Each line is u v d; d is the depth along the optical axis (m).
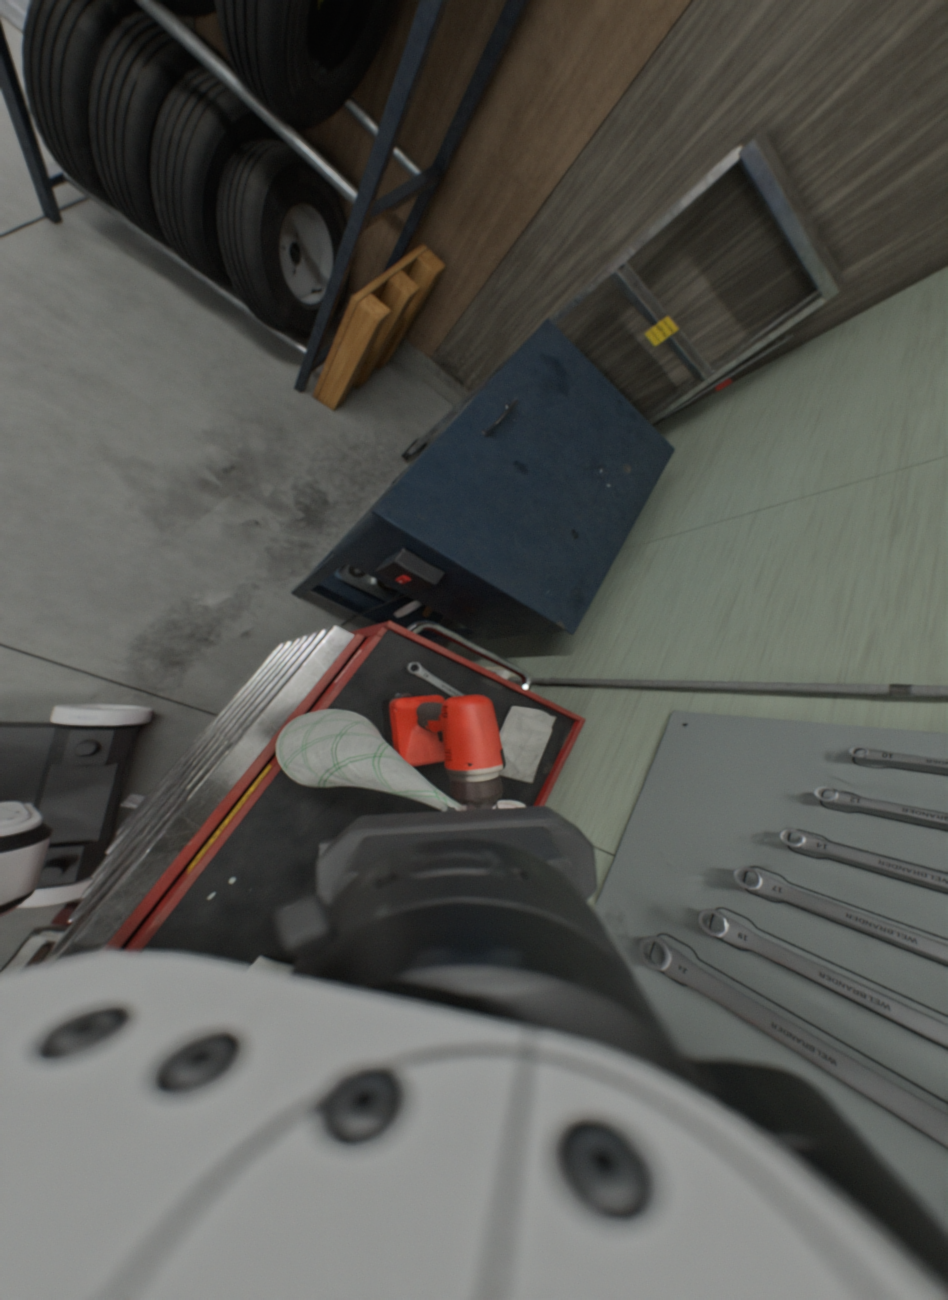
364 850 0.172
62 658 1.191
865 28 0.777
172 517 1.350
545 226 1.205
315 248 1.333
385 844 0.178
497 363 1.653
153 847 0.516
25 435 1.192
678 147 0.985
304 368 1.463
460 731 0.455
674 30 0.845
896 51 0.787
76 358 1.264
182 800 0.596
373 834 0.190
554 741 0.789
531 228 1.221
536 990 0.074
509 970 0.075
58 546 1.207
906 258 1.026
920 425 0.761
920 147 0.875
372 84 1.059
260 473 1.492
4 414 1.174
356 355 1.358
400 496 0.747
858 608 0.621
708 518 1.022
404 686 0.650
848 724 0.533
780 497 0.893
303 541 1.546
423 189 1.114
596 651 0.986
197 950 0.495
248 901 0.524
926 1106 0.311
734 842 0.525
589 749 0.805
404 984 0.073
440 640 1.407
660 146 0.993
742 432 1.172
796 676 0.619
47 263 1.249
